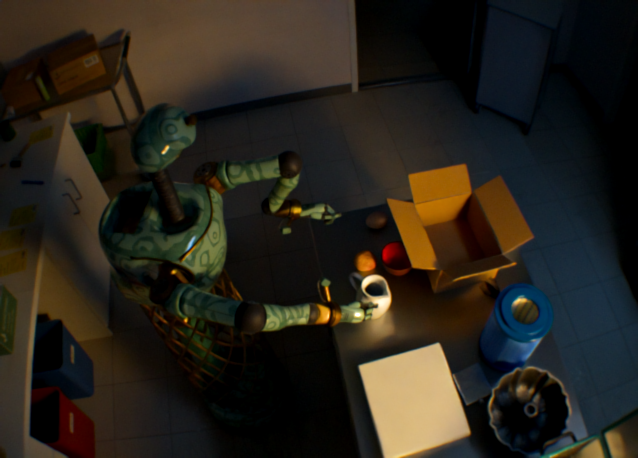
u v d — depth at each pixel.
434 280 1.589
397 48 3.800
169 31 2.914
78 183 2.479
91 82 2.631
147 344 2.603
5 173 2.199
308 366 2.442
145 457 2.259
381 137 3.241
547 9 2.540
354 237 1.775
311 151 3.234
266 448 2.236
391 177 3.041
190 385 2.451
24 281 1.814
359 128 3.308
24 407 1.517
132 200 1.399
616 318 2.331
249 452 2.233
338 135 3.291
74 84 2.611
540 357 1.440
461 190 1.656
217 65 3.190
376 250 1.735
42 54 2.829
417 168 3.060
